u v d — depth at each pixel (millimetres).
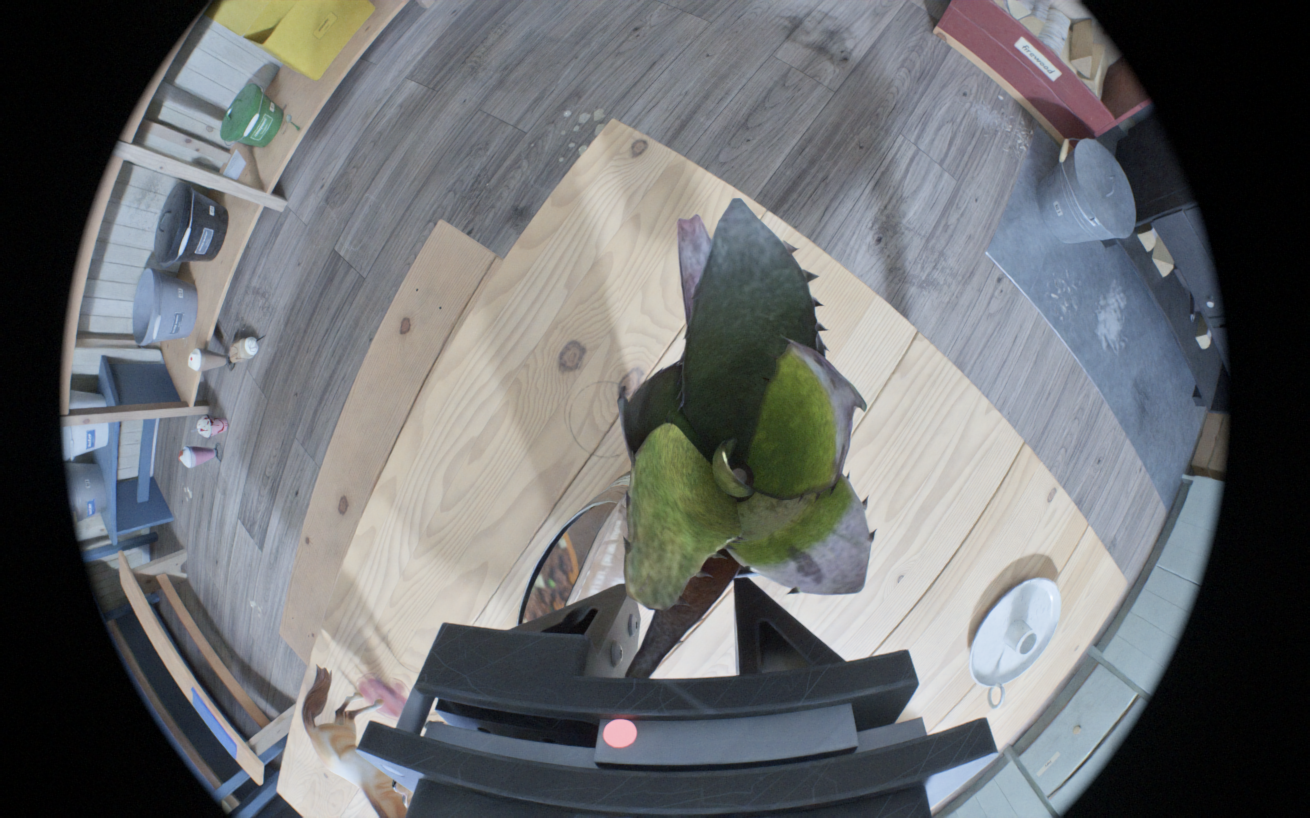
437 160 1152
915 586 334
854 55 985
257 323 1276
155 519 1329
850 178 1014
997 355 979
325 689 364
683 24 1044
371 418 722
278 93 1117
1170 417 855
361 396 723
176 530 1460
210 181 862
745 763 51
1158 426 869
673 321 352
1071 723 778
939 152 972
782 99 1024
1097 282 903
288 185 1242
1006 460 318
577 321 361
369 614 404
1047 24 655
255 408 1290
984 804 846
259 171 1129
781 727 55
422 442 383
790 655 94
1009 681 306
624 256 354
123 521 1118
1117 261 880
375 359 716
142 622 1024
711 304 74
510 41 1111
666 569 57
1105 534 924
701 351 83
